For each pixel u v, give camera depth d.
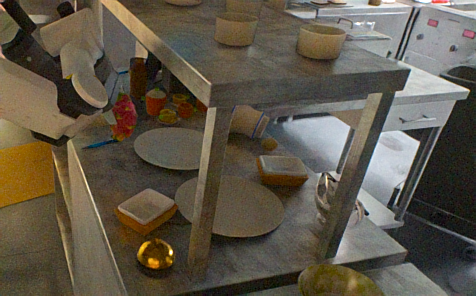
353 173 0.892
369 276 1.001
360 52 0.864
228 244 1.034
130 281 0.920
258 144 1.461
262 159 1.278
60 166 2.027
